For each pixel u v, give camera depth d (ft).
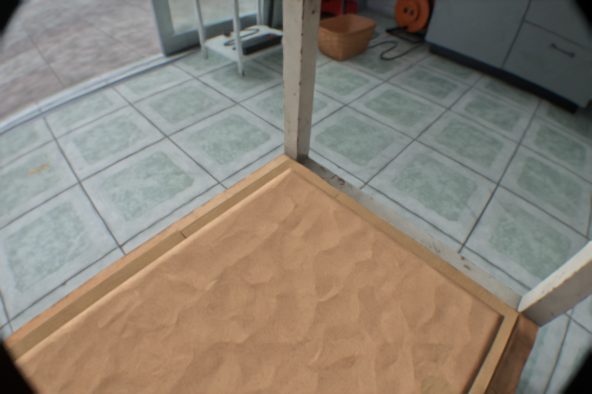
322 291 1.233
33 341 1.002
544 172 2.981
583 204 2.669
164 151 2.977
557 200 2.696
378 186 2.739
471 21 4.206
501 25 3.936
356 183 2.756
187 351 1.045
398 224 1.675
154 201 2.518
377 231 1.454
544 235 2.395
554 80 3.795
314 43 1.470
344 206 1.557
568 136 3.519
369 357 1.057
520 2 3.584
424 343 1.093
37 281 1.937
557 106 4.079
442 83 4.271
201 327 1.110
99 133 3.164
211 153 2.978
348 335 1.112
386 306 1.195
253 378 0.996
